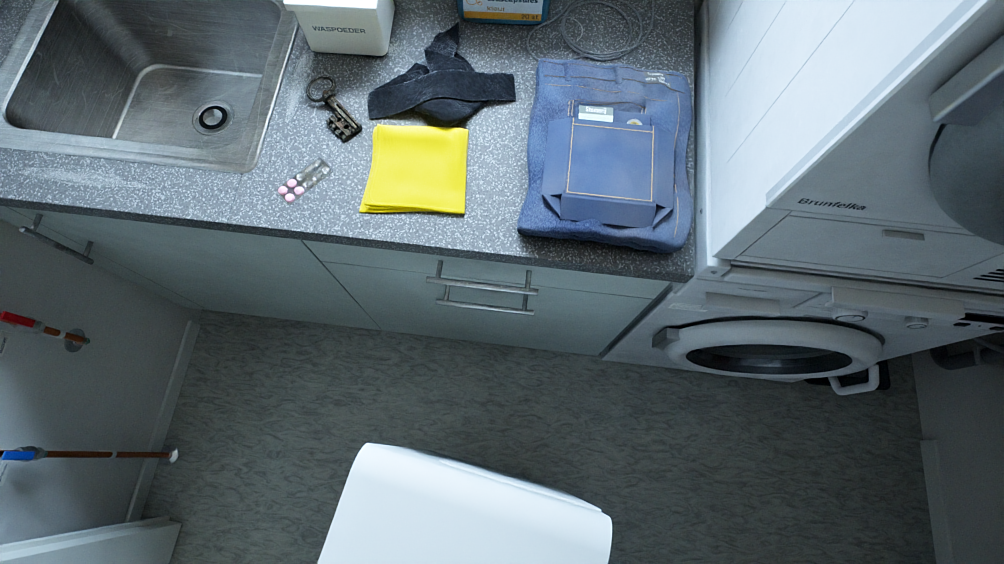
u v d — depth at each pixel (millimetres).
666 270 809
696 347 1149
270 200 844
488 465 1564
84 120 1052
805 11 599
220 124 1135
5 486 1094
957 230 640
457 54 934
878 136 491
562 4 978
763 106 679
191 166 860
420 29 958
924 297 814
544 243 823
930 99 426
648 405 1623
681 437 1593
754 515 1524
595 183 784
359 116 897
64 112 1008
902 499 1541
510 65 933
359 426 1598
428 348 1677
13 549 1016
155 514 1516
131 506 1472
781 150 618
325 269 1073
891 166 532
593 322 1214
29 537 1165
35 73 946
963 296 814
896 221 639
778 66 650
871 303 811
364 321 1497
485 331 1434
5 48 939
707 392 1637
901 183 558
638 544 1498
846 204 610
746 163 714
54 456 1154
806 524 1517
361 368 1655
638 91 854
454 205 835
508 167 866
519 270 940
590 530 717
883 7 461
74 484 1274
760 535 1507
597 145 805
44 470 1184
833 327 1013
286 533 1502
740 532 1510
